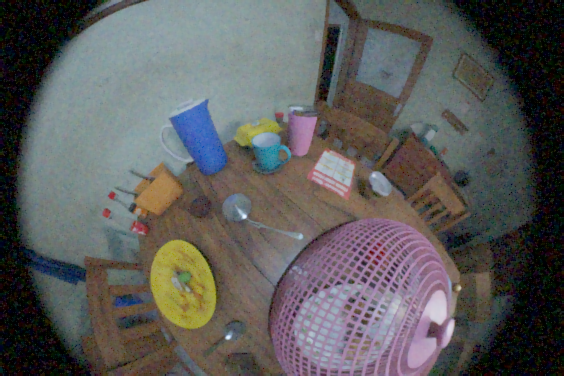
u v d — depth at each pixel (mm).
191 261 201
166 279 165
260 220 274
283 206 294
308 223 269
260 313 158
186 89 272
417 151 674
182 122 181
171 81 200
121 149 185
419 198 876
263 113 683
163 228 247
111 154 150
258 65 386
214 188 325
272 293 185
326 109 438
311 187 325
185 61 175
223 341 101
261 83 493
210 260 217
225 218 275
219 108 457
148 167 340
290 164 374
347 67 815
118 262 135
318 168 365
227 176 349
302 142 321
